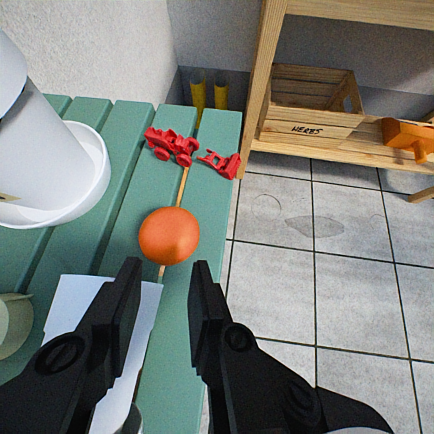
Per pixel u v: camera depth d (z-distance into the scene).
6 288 0.149
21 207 0.171
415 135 0.745
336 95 0.815
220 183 0.186
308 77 0.773
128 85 0.536
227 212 0.175
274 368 0.051
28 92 0.106
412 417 0.659
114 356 0.052
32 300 0.146
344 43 0.719
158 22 0.646
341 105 0.783
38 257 0.165
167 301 0.148
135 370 0.095
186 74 0.937
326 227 0.921
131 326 0.070
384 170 1.045
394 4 0.321
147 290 0.105
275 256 0.870
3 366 0.130
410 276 0.839
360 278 0.836
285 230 0.914
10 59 0.090
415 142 0.763
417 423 0.653
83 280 0.090
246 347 0.053
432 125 0.879
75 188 0.162
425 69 0.754
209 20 0.714
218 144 0.203
